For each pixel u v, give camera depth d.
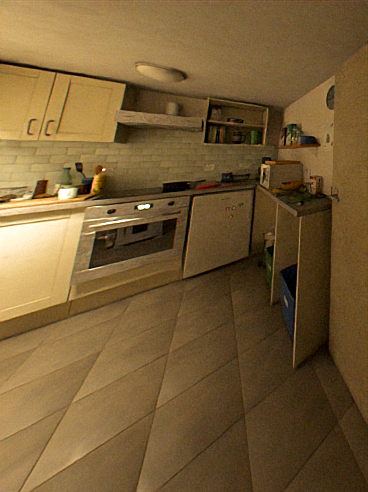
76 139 1.528
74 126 1.533
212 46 1.218
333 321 1.064
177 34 1.096
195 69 1.541
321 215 1.214
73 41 1.155
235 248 1.964
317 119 1.870
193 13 0.935
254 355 1.064
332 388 0.911
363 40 1.166
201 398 0.877
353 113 1.096
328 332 1.156
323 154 1.691
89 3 0.869
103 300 1.431
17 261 1.198
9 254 1.184
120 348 1.108
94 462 0.696
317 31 1.078
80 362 1.034
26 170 1.517
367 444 0.734
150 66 1.433
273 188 1.796
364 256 0.896
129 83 1.827
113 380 0.950
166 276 1.669
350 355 0.913
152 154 2.008
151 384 0.932
